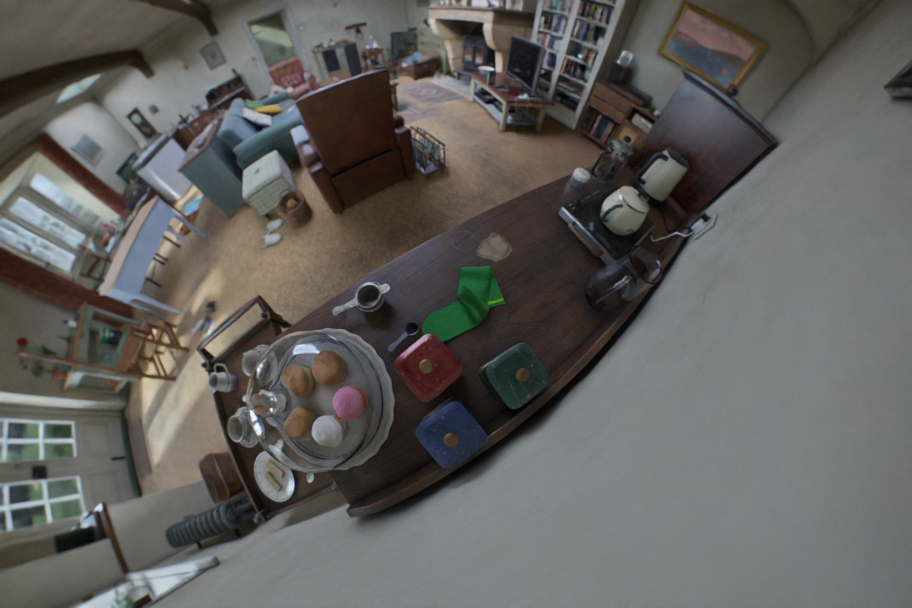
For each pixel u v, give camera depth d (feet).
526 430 1.191
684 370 0.560
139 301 4.615
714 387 0.382
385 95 3.320
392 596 0.353
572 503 0.453
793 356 0.185
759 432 0.179
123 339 2.203
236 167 5.220
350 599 0.359
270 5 4.704
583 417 0.877
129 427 2.792
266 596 0.361
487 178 6.205
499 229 1.943
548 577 0.262
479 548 0.466
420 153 5.742
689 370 0.536
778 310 0.291
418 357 1.137
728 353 0.412
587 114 6.654
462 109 8.148
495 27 5.298
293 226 5.576
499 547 0.434
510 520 0.534
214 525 1.232
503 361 1.136
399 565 0.508
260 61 7.567
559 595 0.206
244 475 1.479
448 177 6.191
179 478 2.686
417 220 5.553
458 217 5.597
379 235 5.383
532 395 1.079
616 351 1.248
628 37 3.662
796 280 0.255
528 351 1.157
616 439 0.576
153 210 3.262
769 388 0.212
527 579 0.283
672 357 0.685
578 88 6.694
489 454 1.186
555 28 4.862
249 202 4.735
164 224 3.758
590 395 1.020
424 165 5.591
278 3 4.876
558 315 1.661
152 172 4.654
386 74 2.884
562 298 1.713
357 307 1.666
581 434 0.764
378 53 9.310
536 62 4.928
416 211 5.668
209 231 5.734
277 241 5.318
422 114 7.894
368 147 4.386
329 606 0.326
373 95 3.184
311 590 0.418
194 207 6.407
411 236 5.366
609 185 2.087
